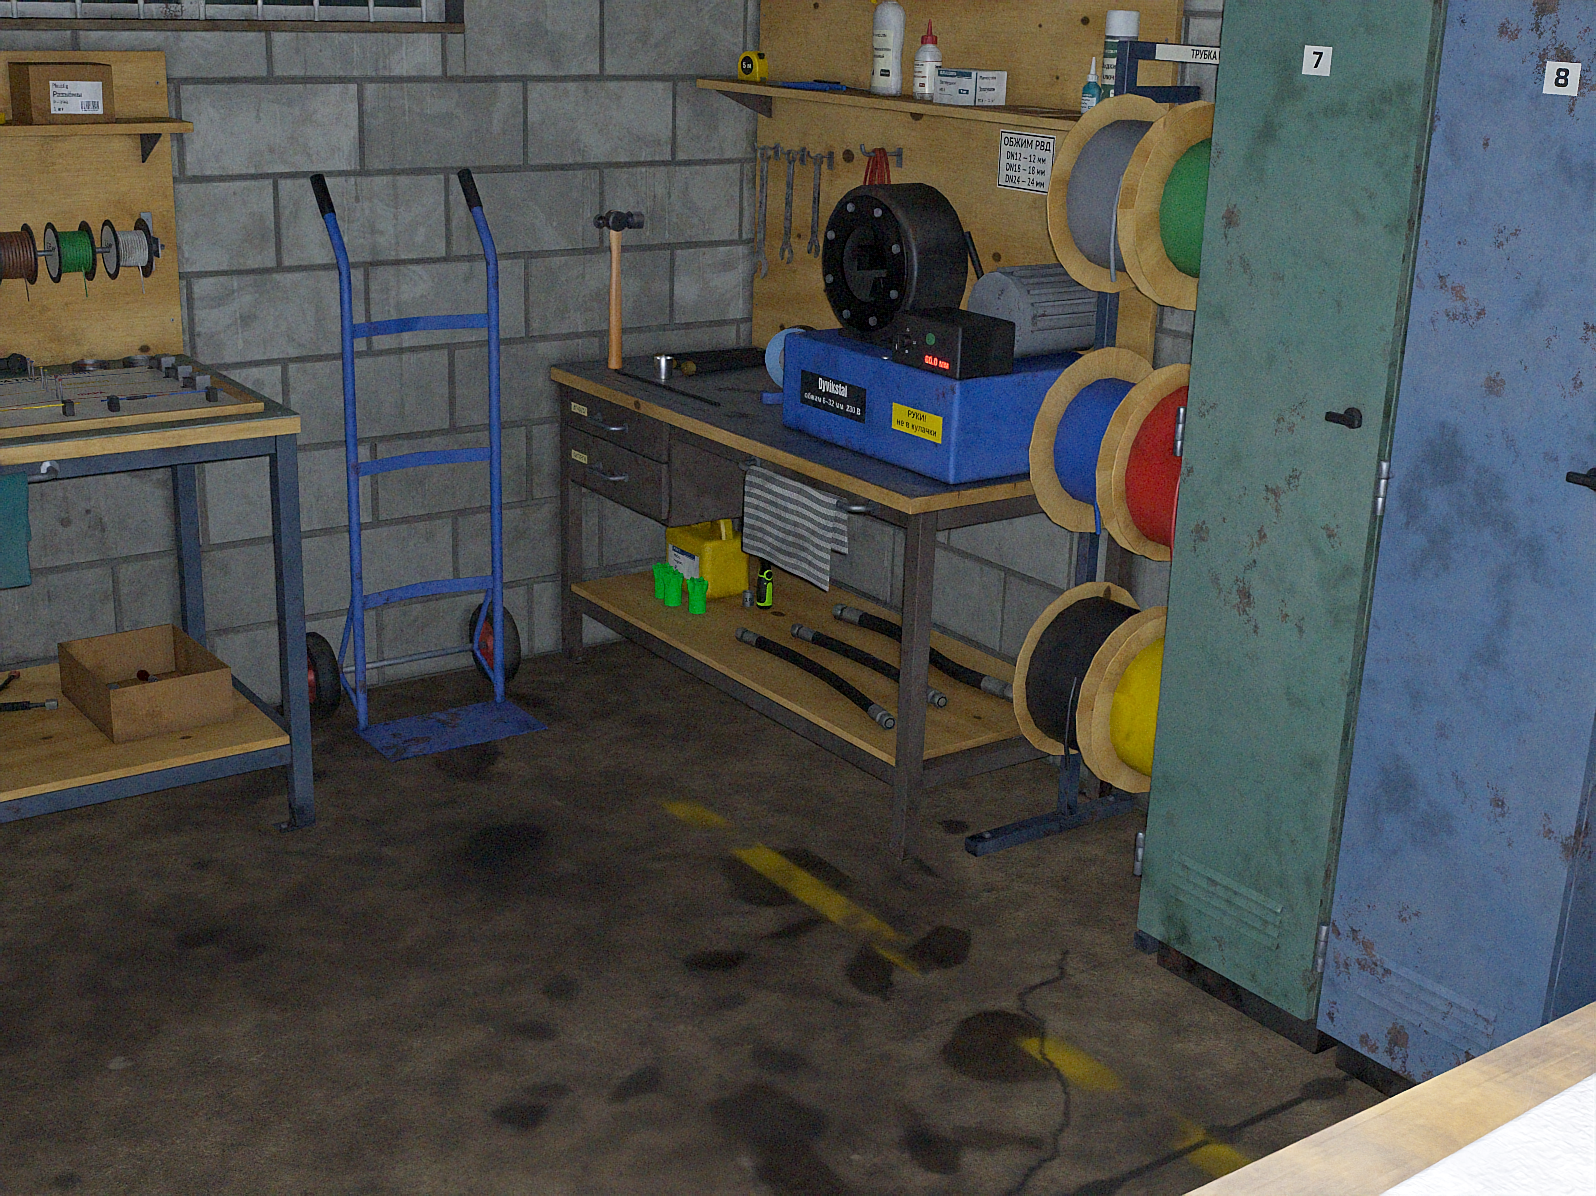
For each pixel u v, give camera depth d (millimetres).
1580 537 2518
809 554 3749
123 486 4079
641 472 4329
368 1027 3100
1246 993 3217
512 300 4496
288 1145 2781
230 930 3394
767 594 4561
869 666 4200
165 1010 3127
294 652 3694
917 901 3592
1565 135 2447
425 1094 2921
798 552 3776
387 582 4504
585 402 4492
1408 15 2610
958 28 4073
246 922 3425
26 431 3313
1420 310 2669
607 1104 2913
